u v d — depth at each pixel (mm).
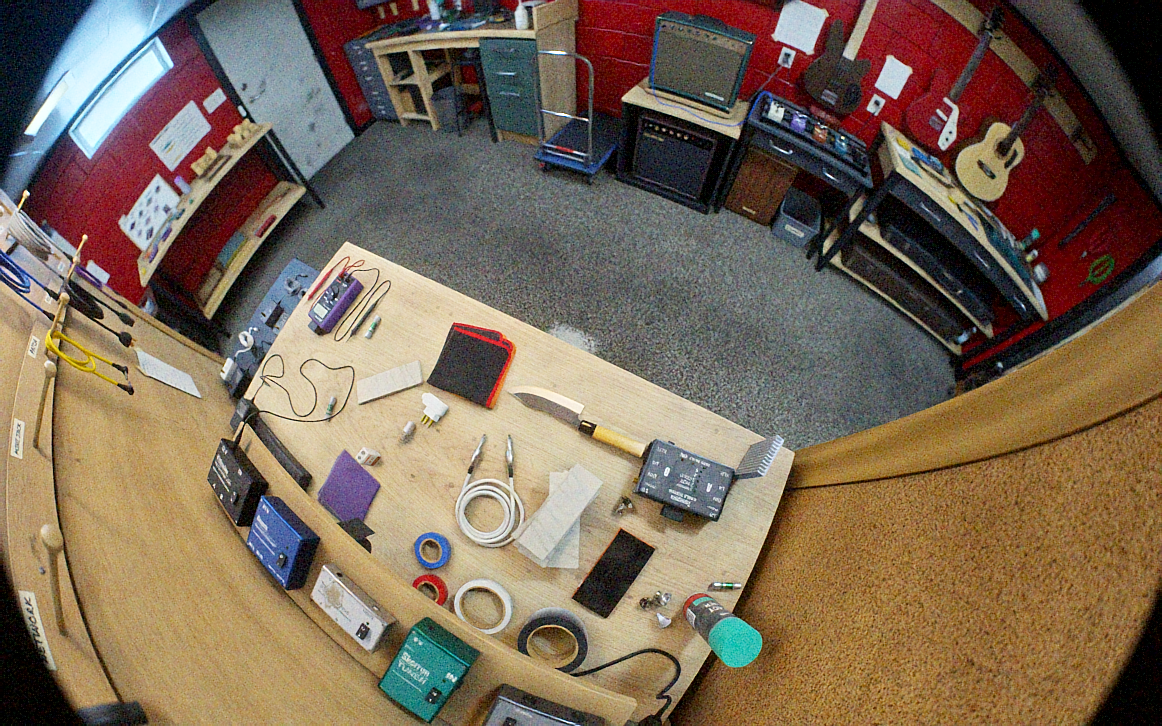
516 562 519
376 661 286
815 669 267
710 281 1729
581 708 280
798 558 457
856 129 1274
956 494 216
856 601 284
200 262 1471
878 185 1466
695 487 522
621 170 1947
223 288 1471
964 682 81
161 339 531
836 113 1272
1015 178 694
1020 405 157
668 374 1548
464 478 567
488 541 512
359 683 248
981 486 184
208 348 1433
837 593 325
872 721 138
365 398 603
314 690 189
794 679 285
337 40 1491
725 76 1186
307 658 228
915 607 193
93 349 194
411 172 2072
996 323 1213
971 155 798
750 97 1421
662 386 1529
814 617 337
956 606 144
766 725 259
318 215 1970
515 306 1664
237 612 202
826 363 1575
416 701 240
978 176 844
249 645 175
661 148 1665
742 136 1764
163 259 1126
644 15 1286
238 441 358
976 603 123
